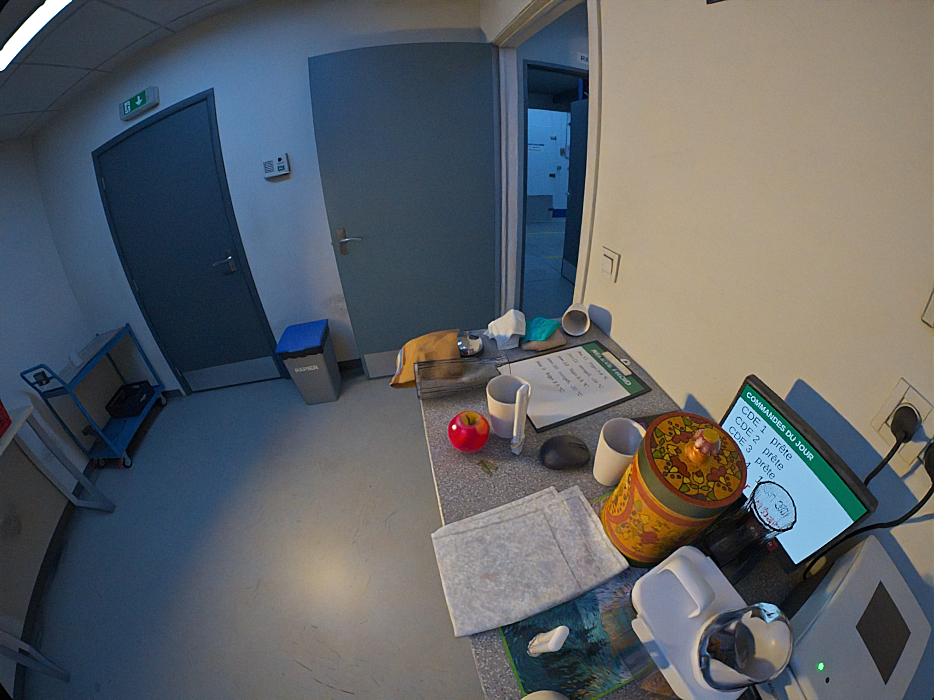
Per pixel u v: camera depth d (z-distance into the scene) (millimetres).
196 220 1380
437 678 718
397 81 1171
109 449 1215
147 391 1722
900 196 108
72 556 607
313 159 1438
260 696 530
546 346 795
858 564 121
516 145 1515
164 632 588
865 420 198
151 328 1592
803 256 281
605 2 437
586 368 732
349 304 1799
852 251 200
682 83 381
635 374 703
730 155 355
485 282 1910
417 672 734
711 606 180
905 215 109
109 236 1147
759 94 251
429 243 1701
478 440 509
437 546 397
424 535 1232
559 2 670
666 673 150
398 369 798
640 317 708
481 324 2076
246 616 803
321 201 1587
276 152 1347
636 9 375
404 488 1439
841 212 202
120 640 428
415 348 814
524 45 1366
